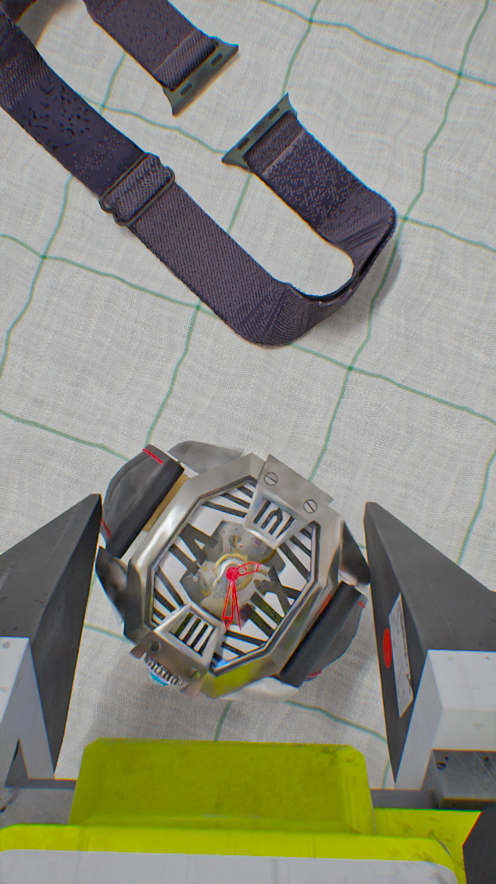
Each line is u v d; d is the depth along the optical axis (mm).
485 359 246
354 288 223
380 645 156
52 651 134
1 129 248
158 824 83
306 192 245
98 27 251
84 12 251
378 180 250
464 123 252
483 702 111
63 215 246
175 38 249
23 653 116
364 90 252
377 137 251
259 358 244
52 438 241
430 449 243
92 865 80
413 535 161
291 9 253
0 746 106
